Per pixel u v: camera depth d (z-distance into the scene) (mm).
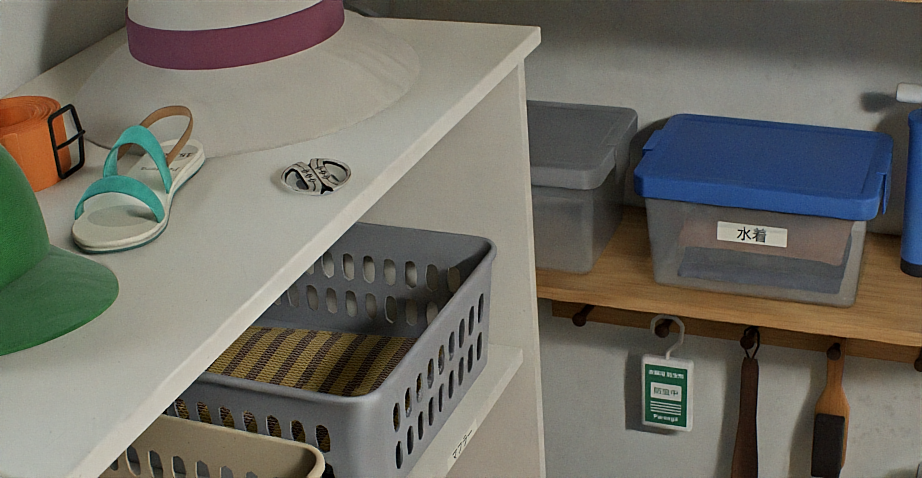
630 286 1628
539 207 1836
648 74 1732
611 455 2026
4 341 755
